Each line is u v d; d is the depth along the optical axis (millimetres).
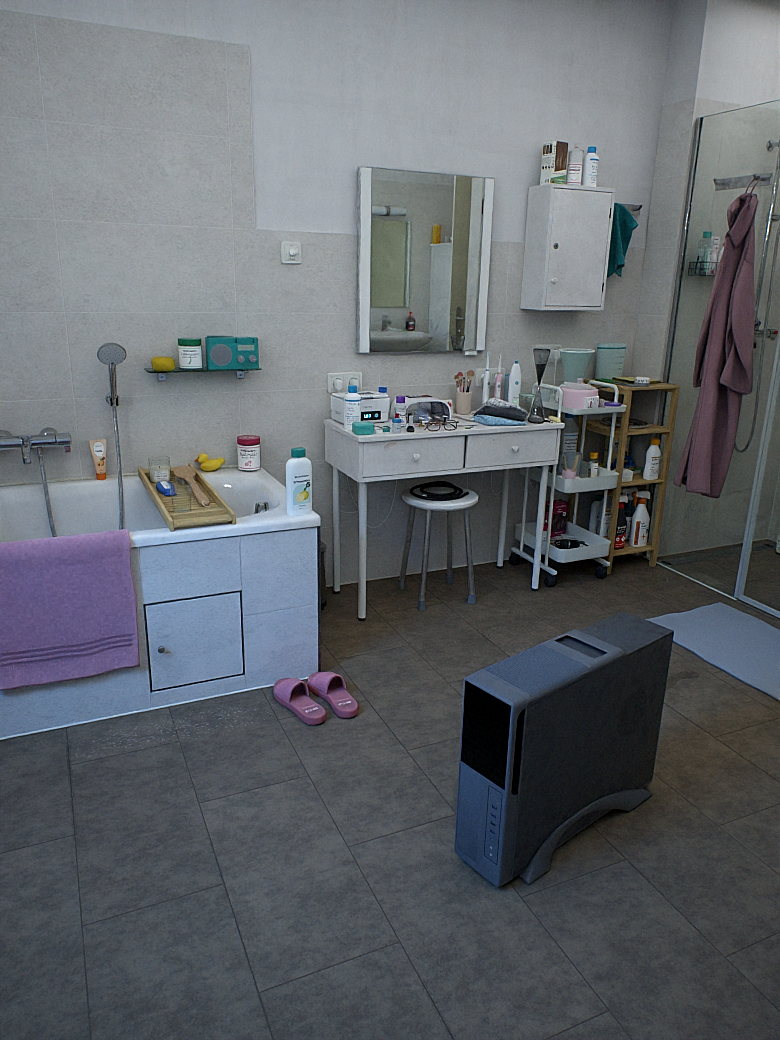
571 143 3275
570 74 3183
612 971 1526
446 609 3178
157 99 2577
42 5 2383
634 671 1858
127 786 2040
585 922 1641
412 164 3014
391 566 3495
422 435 2879
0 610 2104
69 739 2238
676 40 3294
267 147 2774
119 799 1989
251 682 2522
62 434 2670
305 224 2908
